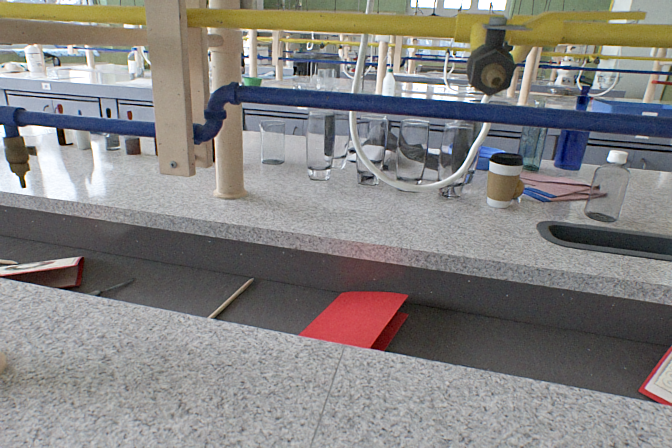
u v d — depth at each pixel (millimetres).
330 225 787
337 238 735
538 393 419
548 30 435
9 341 453
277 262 778
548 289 679
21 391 391
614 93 4834
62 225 867
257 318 686
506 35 450
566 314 686
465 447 358
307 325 675
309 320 687
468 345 646
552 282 674
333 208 869
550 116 465
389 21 471
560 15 282
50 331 471
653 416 399
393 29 473
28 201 867
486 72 284
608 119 454
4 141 647
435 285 722
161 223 809
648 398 561
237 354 452
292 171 1104
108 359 435
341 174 1099
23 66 3507
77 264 739
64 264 743
